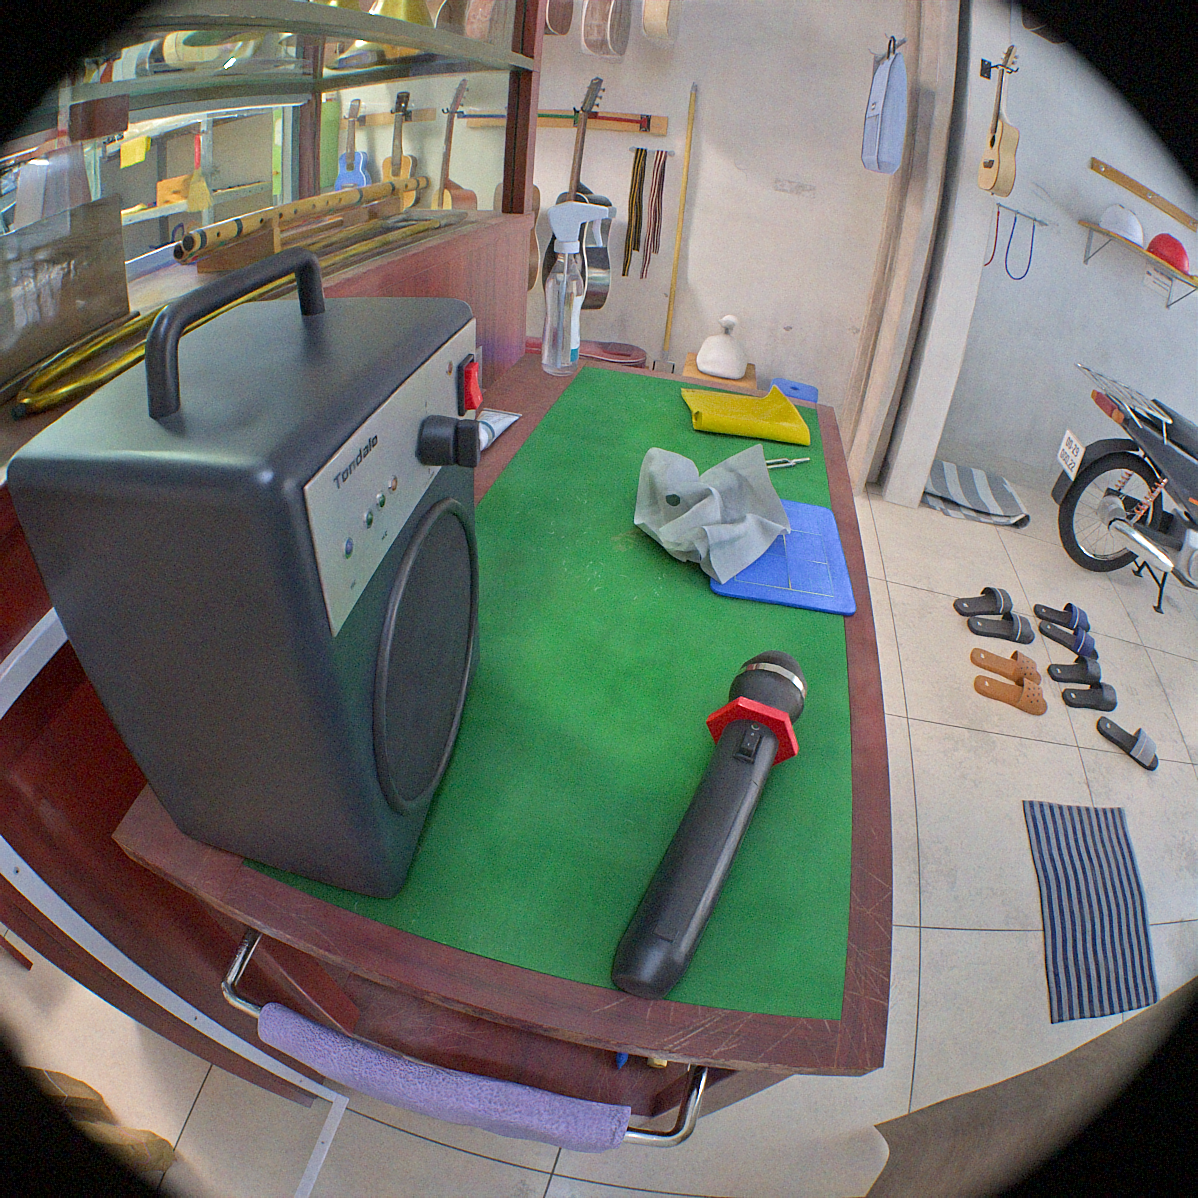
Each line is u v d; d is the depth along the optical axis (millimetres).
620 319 2842
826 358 2705
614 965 298
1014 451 2669
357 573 225
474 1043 643
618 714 458
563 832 382
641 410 860
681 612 546
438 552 316
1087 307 2121
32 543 195
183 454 173
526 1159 750
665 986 283
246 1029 560
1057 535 2408
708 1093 404
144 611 205
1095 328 2161
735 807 355
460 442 271
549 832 381
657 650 510
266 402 202
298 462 178
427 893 341
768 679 417
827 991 300
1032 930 1056
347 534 212
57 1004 760
